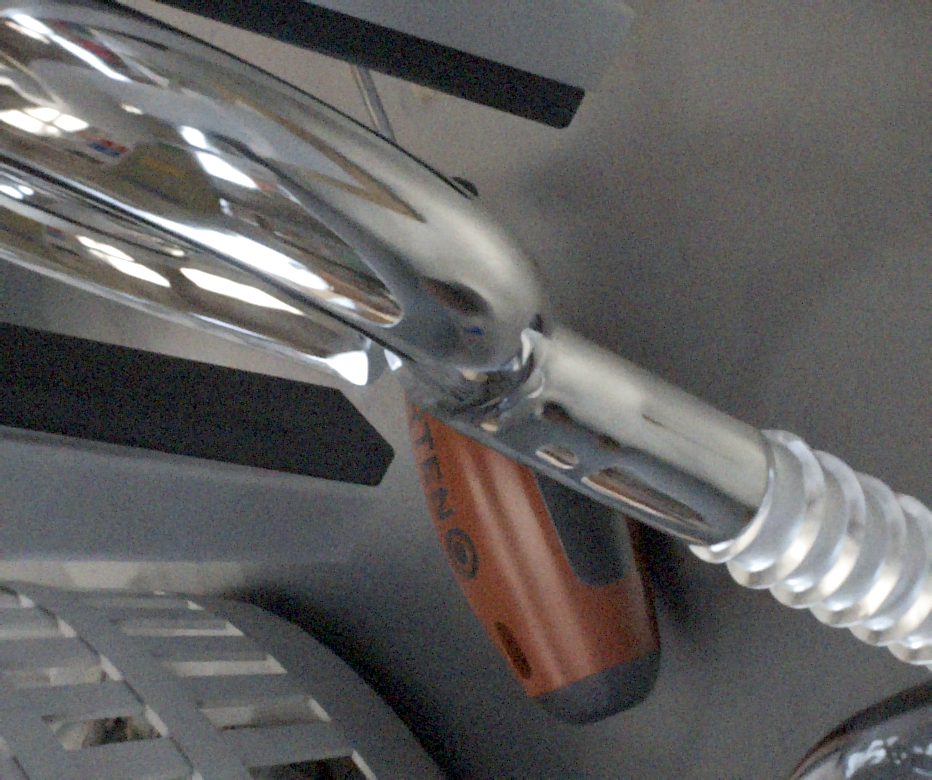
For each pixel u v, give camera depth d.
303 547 0.105
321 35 0.091
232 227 0.084
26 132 0.082
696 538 0.122
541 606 0.327
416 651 0.407
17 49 0.081
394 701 0.418
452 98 0.353
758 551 0.123
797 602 0.127
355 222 0.085
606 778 0.367
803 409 0.305
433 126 0.359
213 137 0.082
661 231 0.320
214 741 0.379
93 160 0.082
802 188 0.295
